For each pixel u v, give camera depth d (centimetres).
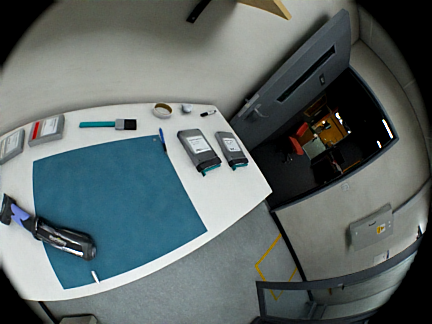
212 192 50.6
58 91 26.1
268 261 147.9
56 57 15.4
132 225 32.1
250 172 67.4
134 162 41.3
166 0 18.9
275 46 53.1
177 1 20.6
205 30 36.1
